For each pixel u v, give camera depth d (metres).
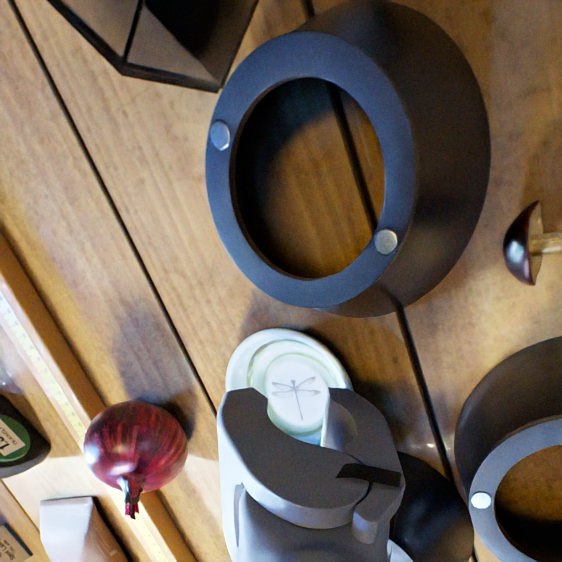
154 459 0.362
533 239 0.226
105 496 0.505
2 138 0.331
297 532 0.190
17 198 0.352
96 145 0.307
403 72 0.189
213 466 0.418
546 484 0.308
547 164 0.226
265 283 0.242
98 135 0.303
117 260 0.346
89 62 0.282
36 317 0.387
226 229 0.235
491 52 0.213
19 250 0.376
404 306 0.282
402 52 0.193
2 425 0.463
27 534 0.656
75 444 0.478
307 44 0.184
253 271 0.241
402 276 0.236
